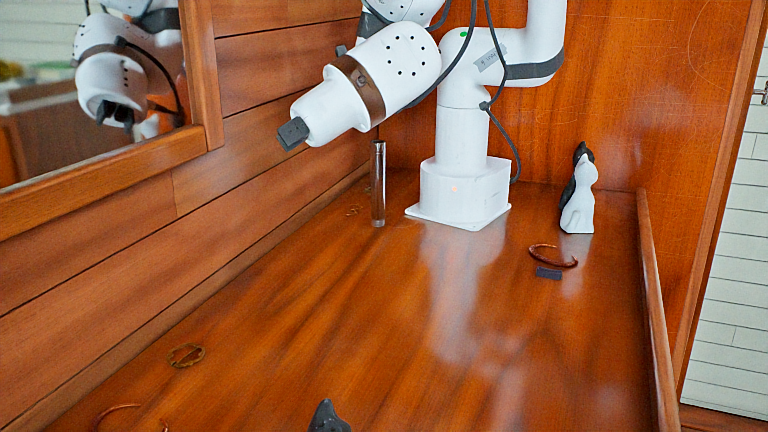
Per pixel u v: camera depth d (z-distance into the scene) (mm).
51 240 474
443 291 700
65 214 483
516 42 790
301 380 545
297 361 572
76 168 467
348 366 564
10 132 416
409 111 1117
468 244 824
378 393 528
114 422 493
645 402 517
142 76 529
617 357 578
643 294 663
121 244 547
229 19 659
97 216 516
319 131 556
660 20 919
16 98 417
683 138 967
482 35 811
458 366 565
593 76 982
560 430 485
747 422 1732
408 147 1143
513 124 1056
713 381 1751
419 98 642
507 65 788
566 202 919
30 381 473
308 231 866
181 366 559
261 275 737
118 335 559
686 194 995
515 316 648
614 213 934
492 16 1005
